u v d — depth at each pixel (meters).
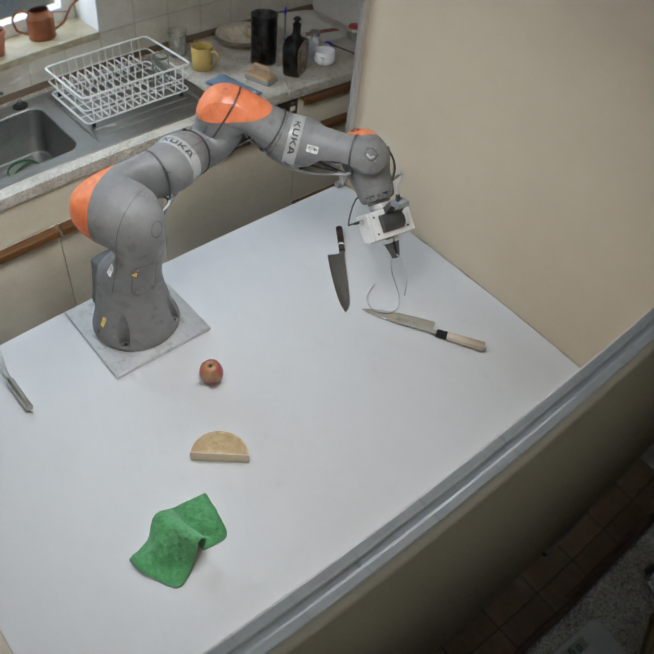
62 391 1.719
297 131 1.659
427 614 0.662
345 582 0.361
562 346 1.800
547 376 1.759
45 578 1.428
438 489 0.394
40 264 2.201
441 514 0.385
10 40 2.266
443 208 1.920
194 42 2.511
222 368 1.708
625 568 1.249
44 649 1.337
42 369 1.761
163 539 1.439
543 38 1.349
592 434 0.542
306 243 2.052
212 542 1.477
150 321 1.739
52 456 1.607
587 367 0.450
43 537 1.484
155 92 2.176
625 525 2.306
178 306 1.876
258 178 2.538
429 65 1.668
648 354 0.460
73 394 1.714
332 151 1.654
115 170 1.527
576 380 0.443
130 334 1.745
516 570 1.199
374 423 1.666
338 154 1.653
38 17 2.166
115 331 1.747
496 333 1.847
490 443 0.413
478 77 1.562
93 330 1.824
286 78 2.339
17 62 2.180
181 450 1.619
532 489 0.516
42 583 1.421
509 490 0.436
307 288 1.937
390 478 1.576
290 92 2.285
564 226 1.592
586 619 1.191
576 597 1.265
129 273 1.592
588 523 2.314
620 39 1.197
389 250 1.797
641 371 0.493
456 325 1.861
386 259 2.015
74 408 1.689
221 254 2.020
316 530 1.500
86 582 1.425
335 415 1.680
